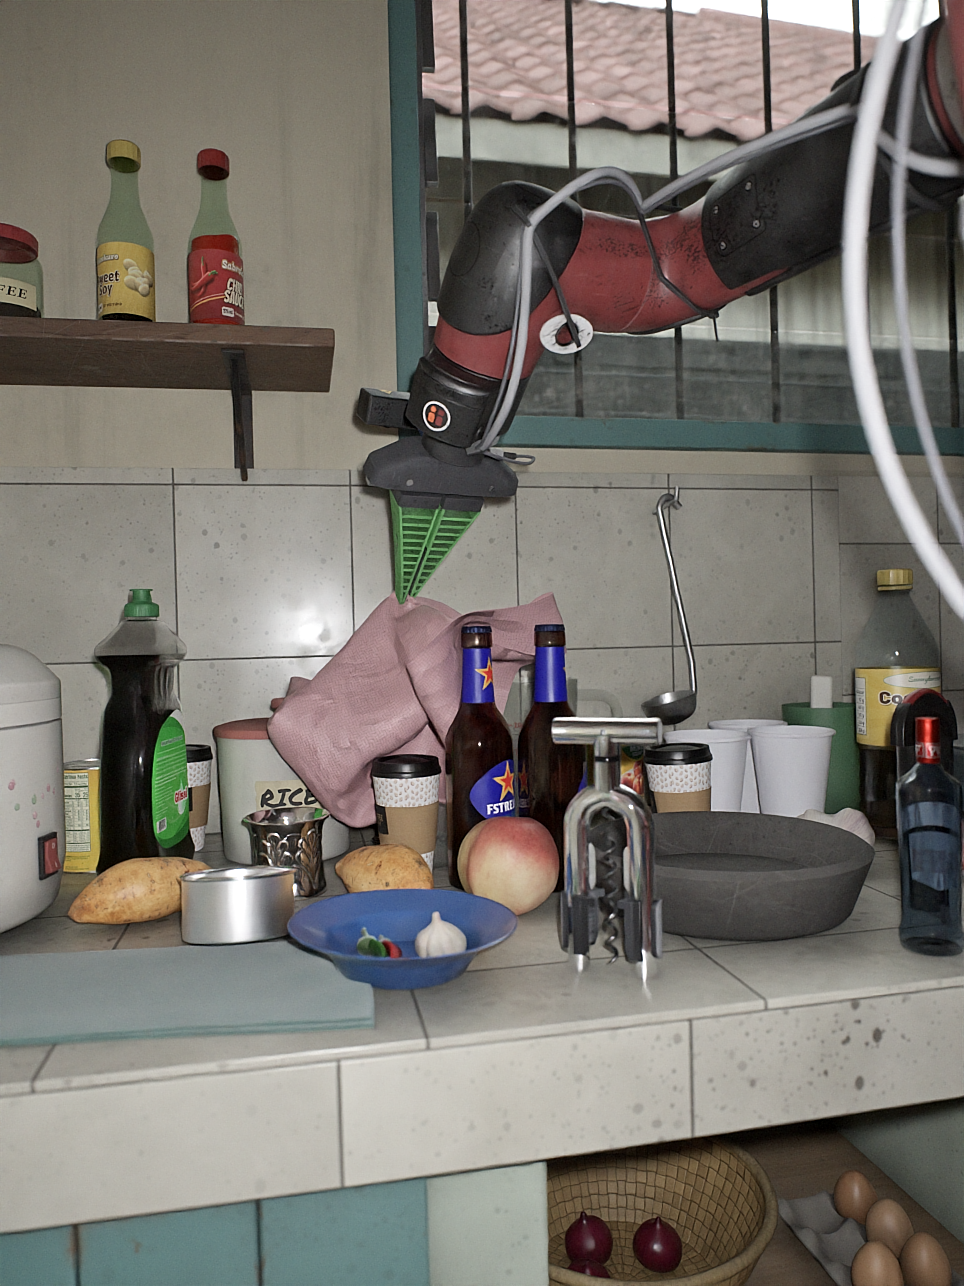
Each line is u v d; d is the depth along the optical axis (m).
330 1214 0.483
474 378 0.663
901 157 0.299
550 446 1.082
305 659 1.032
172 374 0.950
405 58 1.063
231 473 1.015
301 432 1.035
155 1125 0.449
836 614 1.164
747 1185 0.819
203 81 1.012
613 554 1.104
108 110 0.992
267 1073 0.460
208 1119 0.454
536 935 0.640
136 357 0.890
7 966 0.594
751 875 0.590
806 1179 0.952
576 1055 0.492
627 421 1.092
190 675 1.007
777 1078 0.516
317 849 0.761
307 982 0.554
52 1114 0.440
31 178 0.977
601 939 0.628
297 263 1.034
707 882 0.593
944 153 0.479
